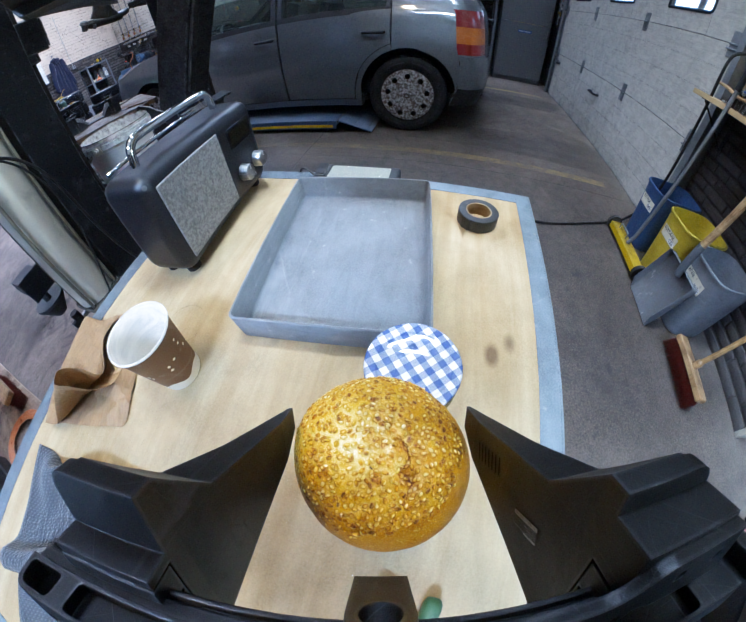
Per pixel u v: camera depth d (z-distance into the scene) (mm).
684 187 1184
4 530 145
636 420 844
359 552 187
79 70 3398
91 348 288
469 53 1630
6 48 230
